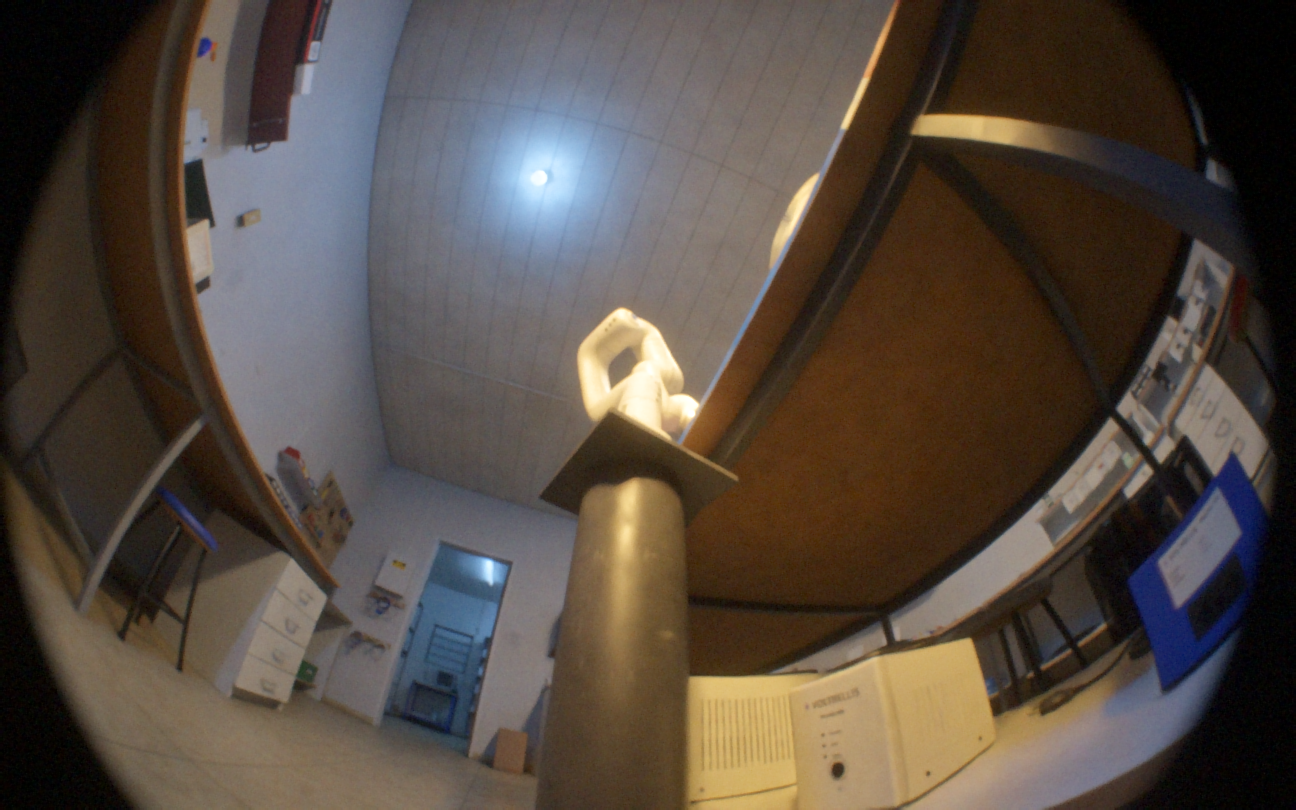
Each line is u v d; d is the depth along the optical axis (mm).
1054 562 1093
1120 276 255
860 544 791
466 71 1458
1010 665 477
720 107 1642
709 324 2587
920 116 219
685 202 2051
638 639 300
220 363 1095
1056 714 100
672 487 475
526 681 2641
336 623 2217
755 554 810
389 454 3688
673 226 2156
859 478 633
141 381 540
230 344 1144
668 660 295
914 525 746
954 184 276
